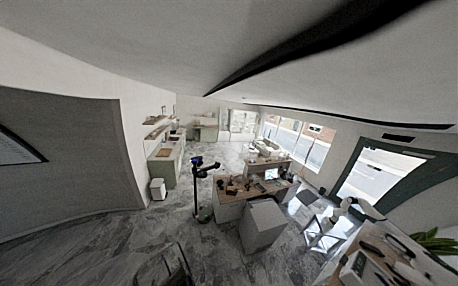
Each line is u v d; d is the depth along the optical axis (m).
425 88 0.331
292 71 0.483
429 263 0.649
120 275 0.937
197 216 1.728
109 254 1.042
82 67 0.646
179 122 5.249
